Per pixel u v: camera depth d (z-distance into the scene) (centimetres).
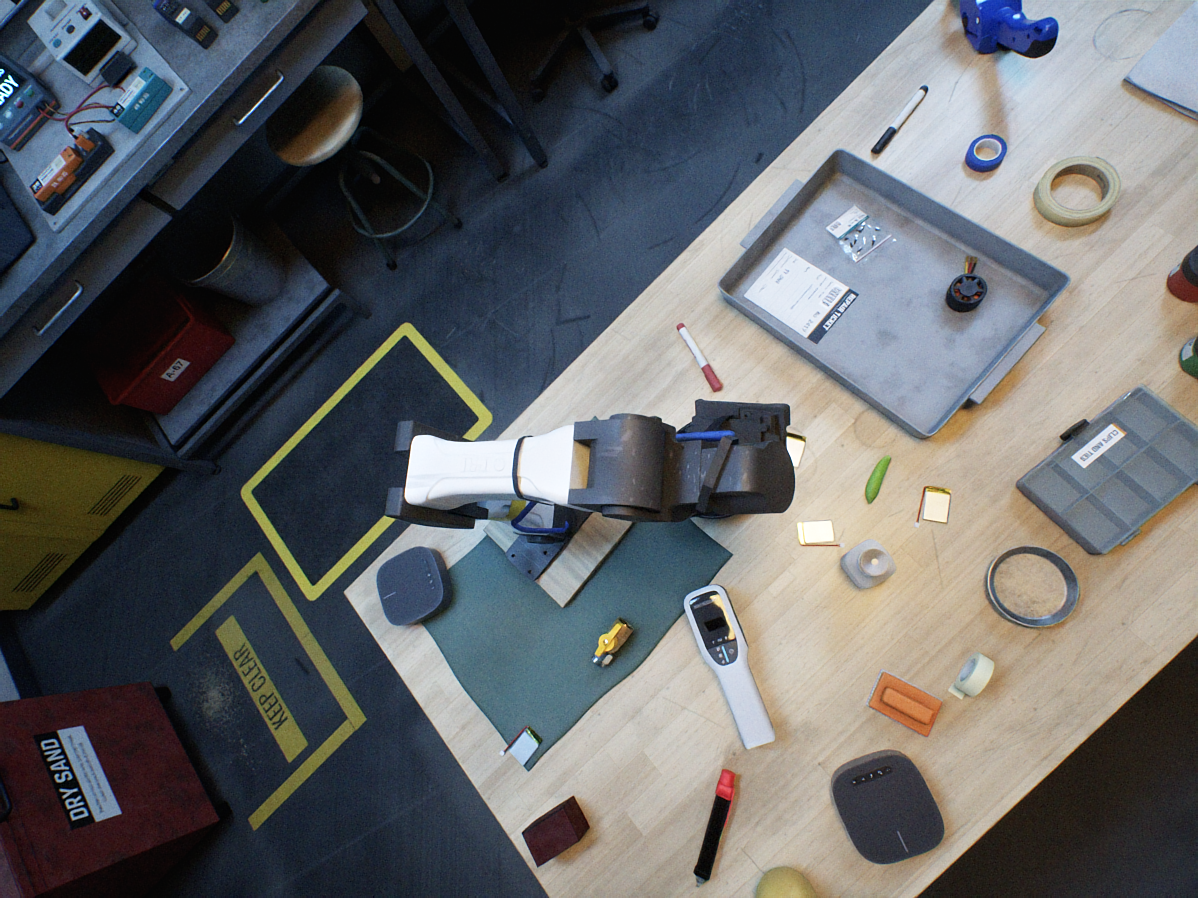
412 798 188.1
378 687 198.8
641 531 99.5
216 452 237.0
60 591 242.6
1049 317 90.7
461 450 54.7
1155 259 88.6
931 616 86.4
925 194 93.8
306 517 219.5
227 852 200.3
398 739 193.3
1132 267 89.2
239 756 206.6
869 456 93.1
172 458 215.1
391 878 184.6
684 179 209.3
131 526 240.2
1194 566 79.8
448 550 107.9
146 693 209.0
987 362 91.1
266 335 216.6
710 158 208.4
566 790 94.2
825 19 208.3
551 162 225.1
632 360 106.5
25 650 240.8
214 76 145.4
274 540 221.1
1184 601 79.3
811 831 84.6
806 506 93.9
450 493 54.8
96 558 241.4
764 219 100.0
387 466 215.3
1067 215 90.8
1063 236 92.5
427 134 243.5
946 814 81.1
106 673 228.2
